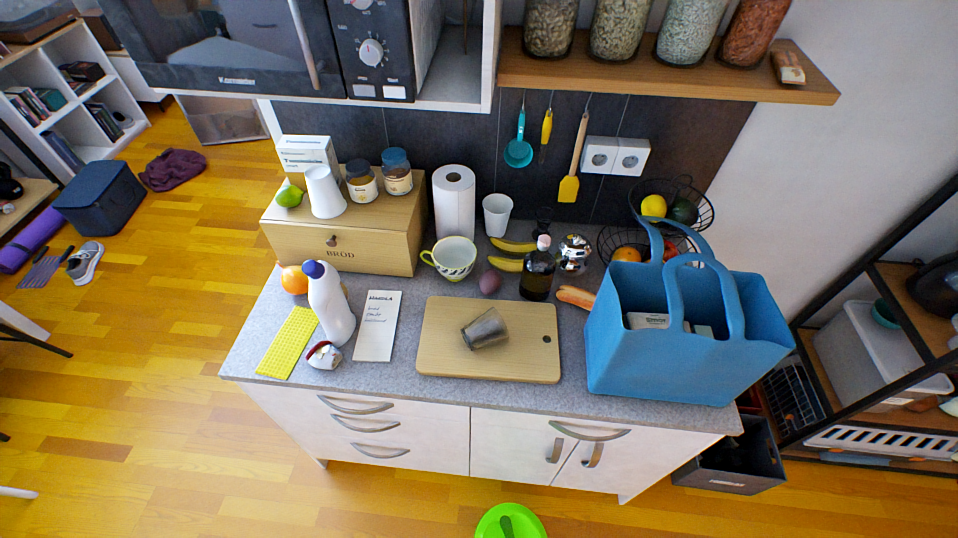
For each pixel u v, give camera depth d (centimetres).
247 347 102.3
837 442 150.8
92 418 180.7
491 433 113.2
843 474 168.0
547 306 108.4
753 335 85.7
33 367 195.7
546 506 160.1
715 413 92.5
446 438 120.8
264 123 306.5
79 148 296.4
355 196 107.0
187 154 291.8
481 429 111.6
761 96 73.1
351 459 151.5
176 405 184.5
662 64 78.0
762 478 145.1
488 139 110.8
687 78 74.5
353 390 96.0
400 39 58.8
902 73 88.6
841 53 87.0
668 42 74.9
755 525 156.5
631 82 73.8
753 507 160.3
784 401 176.3
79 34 273.6
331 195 102.2
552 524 156.3
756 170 110.3
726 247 132.7
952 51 84.5
